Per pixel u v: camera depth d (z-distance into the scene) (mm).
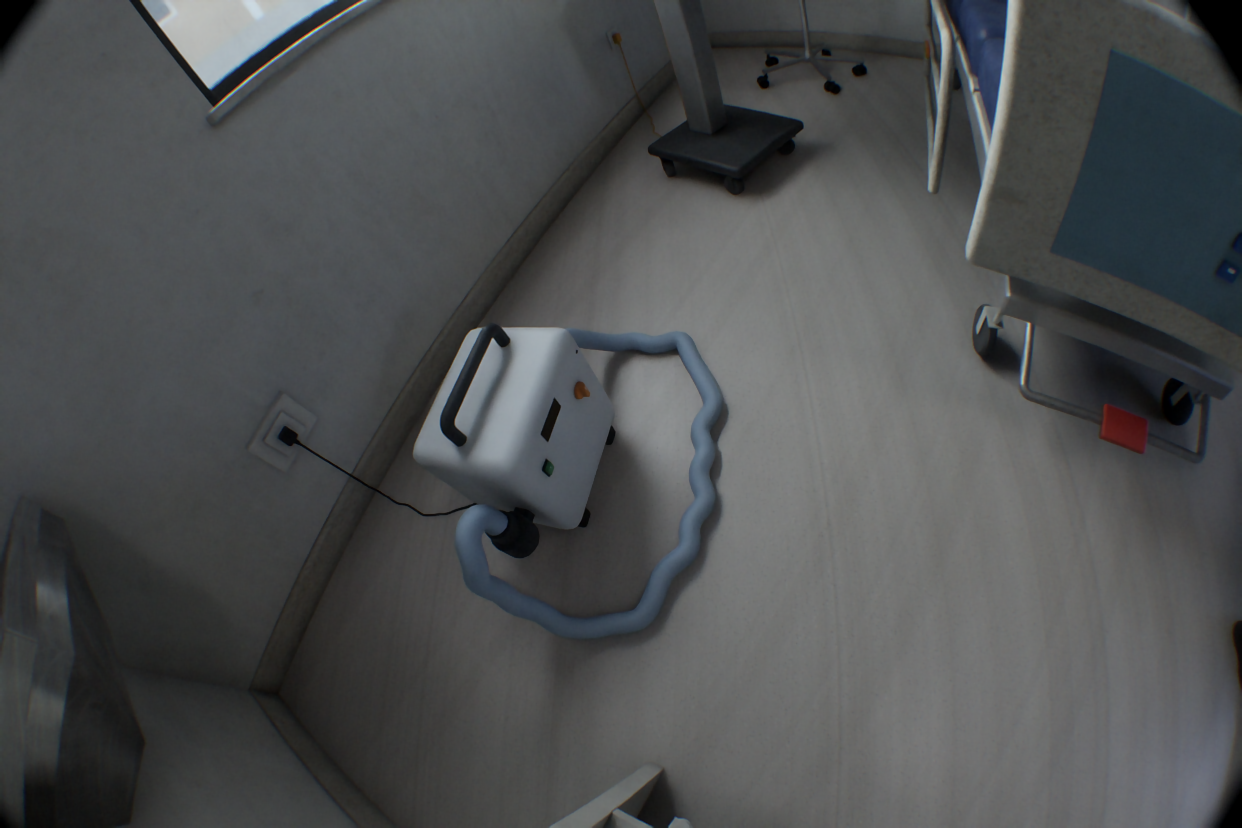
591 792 747
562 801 751
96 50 301
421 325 1271
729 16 1895
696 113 1337
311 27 716
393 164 1015
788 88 1669
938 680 653
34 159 297
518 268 1525
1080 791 421
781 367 1050
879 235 1141
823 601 796
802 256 1185
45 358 441
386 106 926
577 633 856
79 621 337
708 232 1334
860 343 1012
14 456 403
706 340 1149
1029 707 555
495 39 1100
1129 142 210
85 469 554
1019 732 542
